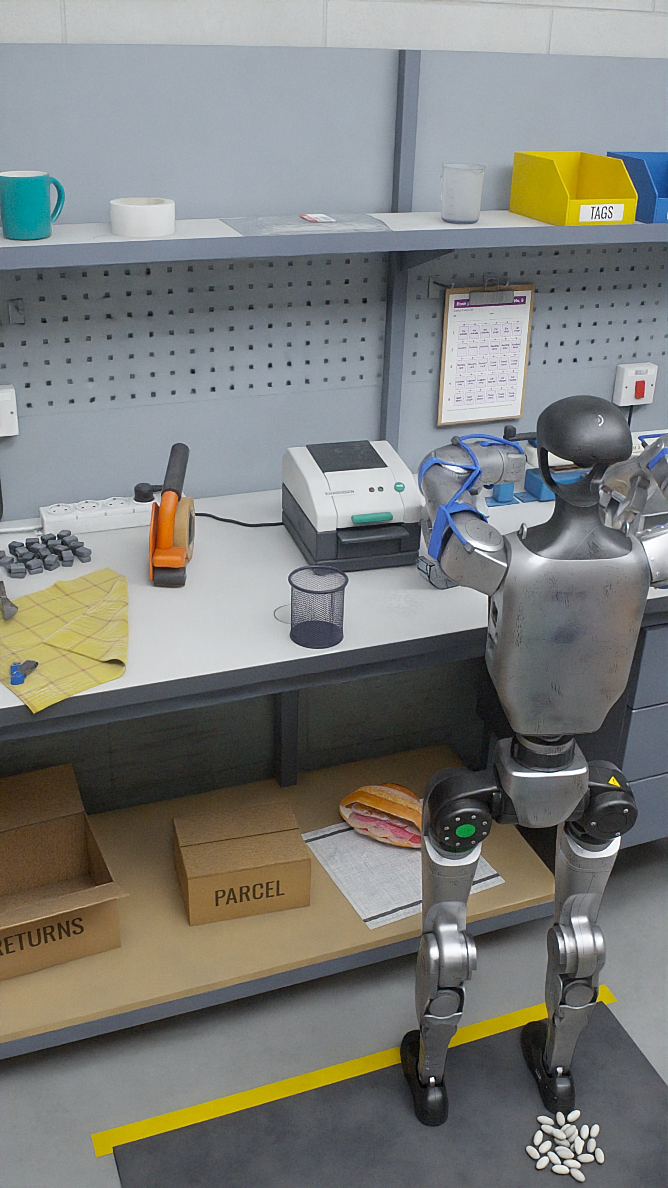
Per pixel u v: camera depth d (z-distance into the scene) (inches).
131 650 66.45
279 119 76.76
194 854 84.88
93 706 62.58
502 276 88.19
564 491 59.88
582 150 85.88
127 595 71.79
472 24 79.11
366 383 88.05
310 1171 74.58
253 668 65.33
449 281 86.75
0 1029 75.46
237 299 81.34
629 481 74.72
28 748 92.13
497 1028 86.14
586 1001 75.58
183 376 82.44
